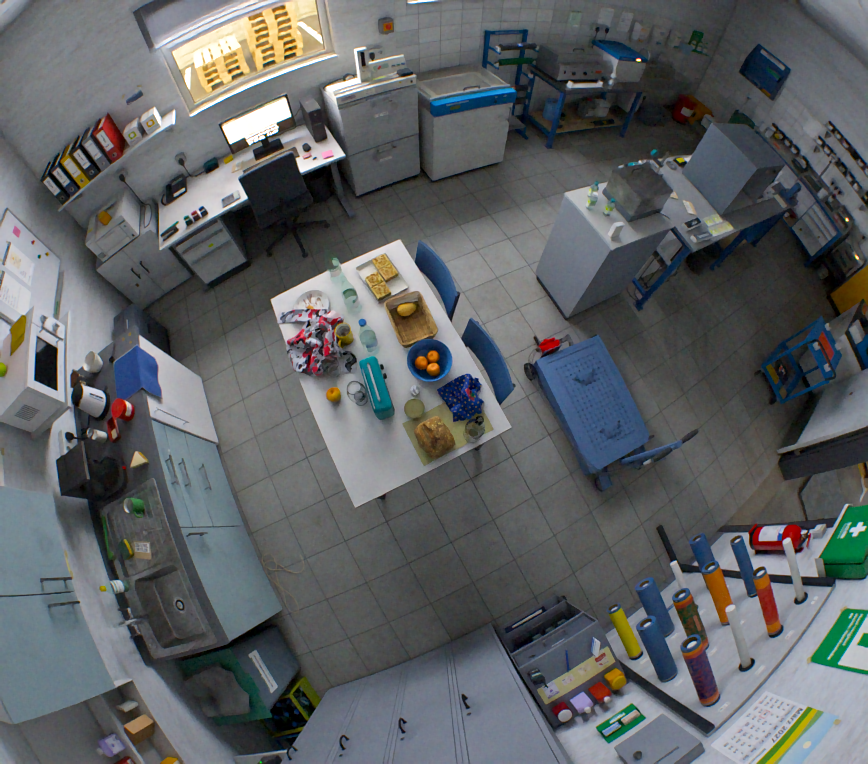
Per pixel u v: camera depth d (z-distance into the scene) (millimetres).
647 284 2859
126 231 1993
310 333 1818
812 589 910
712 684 839
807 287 3008
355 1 1618
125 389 1612
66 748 351
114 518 1411
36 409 1015
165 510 1441
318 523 2301
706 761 566
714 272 2947
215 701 1273
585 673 1382
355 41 1970
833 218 2307
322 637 2070
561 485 2384
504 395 1793
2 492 631
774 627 893
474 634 2021
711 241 1970
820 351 1894
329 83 2223
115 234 1940
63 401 1125
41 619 561
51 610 632
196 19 1161
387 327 1886
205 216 2154
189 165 2238
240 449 2431
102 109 1296
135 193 2104
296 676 1967
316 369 1779
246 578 1838
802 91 1901
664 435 2479
